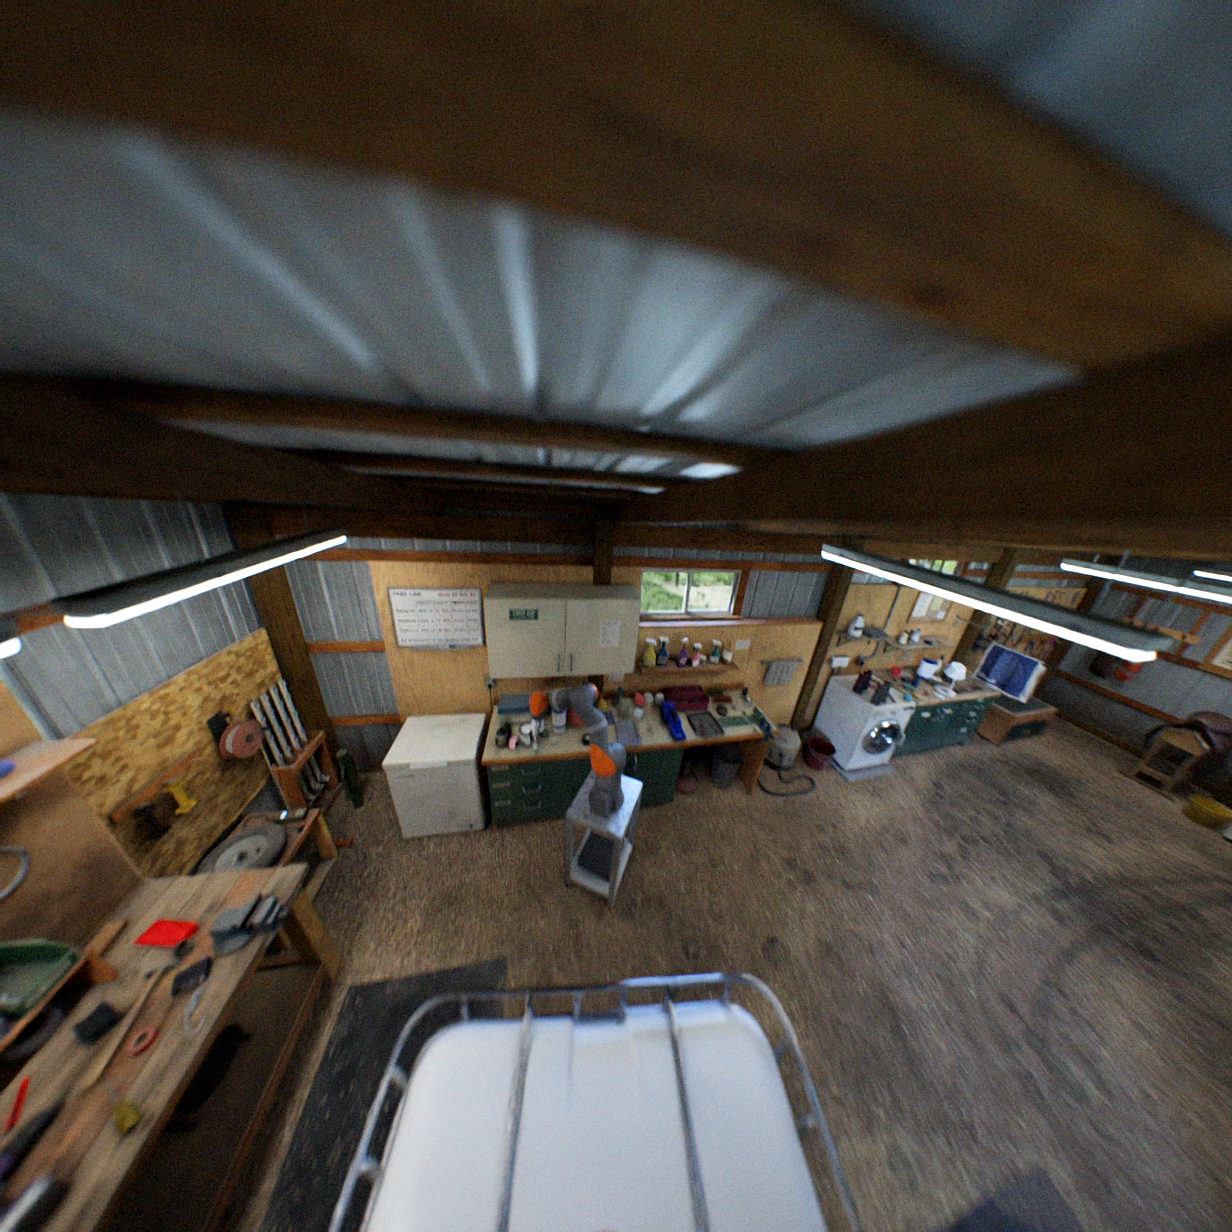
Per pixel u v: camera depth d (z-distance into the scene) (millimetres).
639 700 2928
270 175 187
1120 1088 1499
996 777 3477
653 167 142
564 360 407
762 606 3252
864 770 3422
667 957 1952
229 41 102
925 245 170
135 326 349
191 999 1066
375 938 1906
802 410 522
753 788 3074
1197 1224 1156
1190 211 161
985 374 370
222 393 524
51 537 1221
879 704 3135
